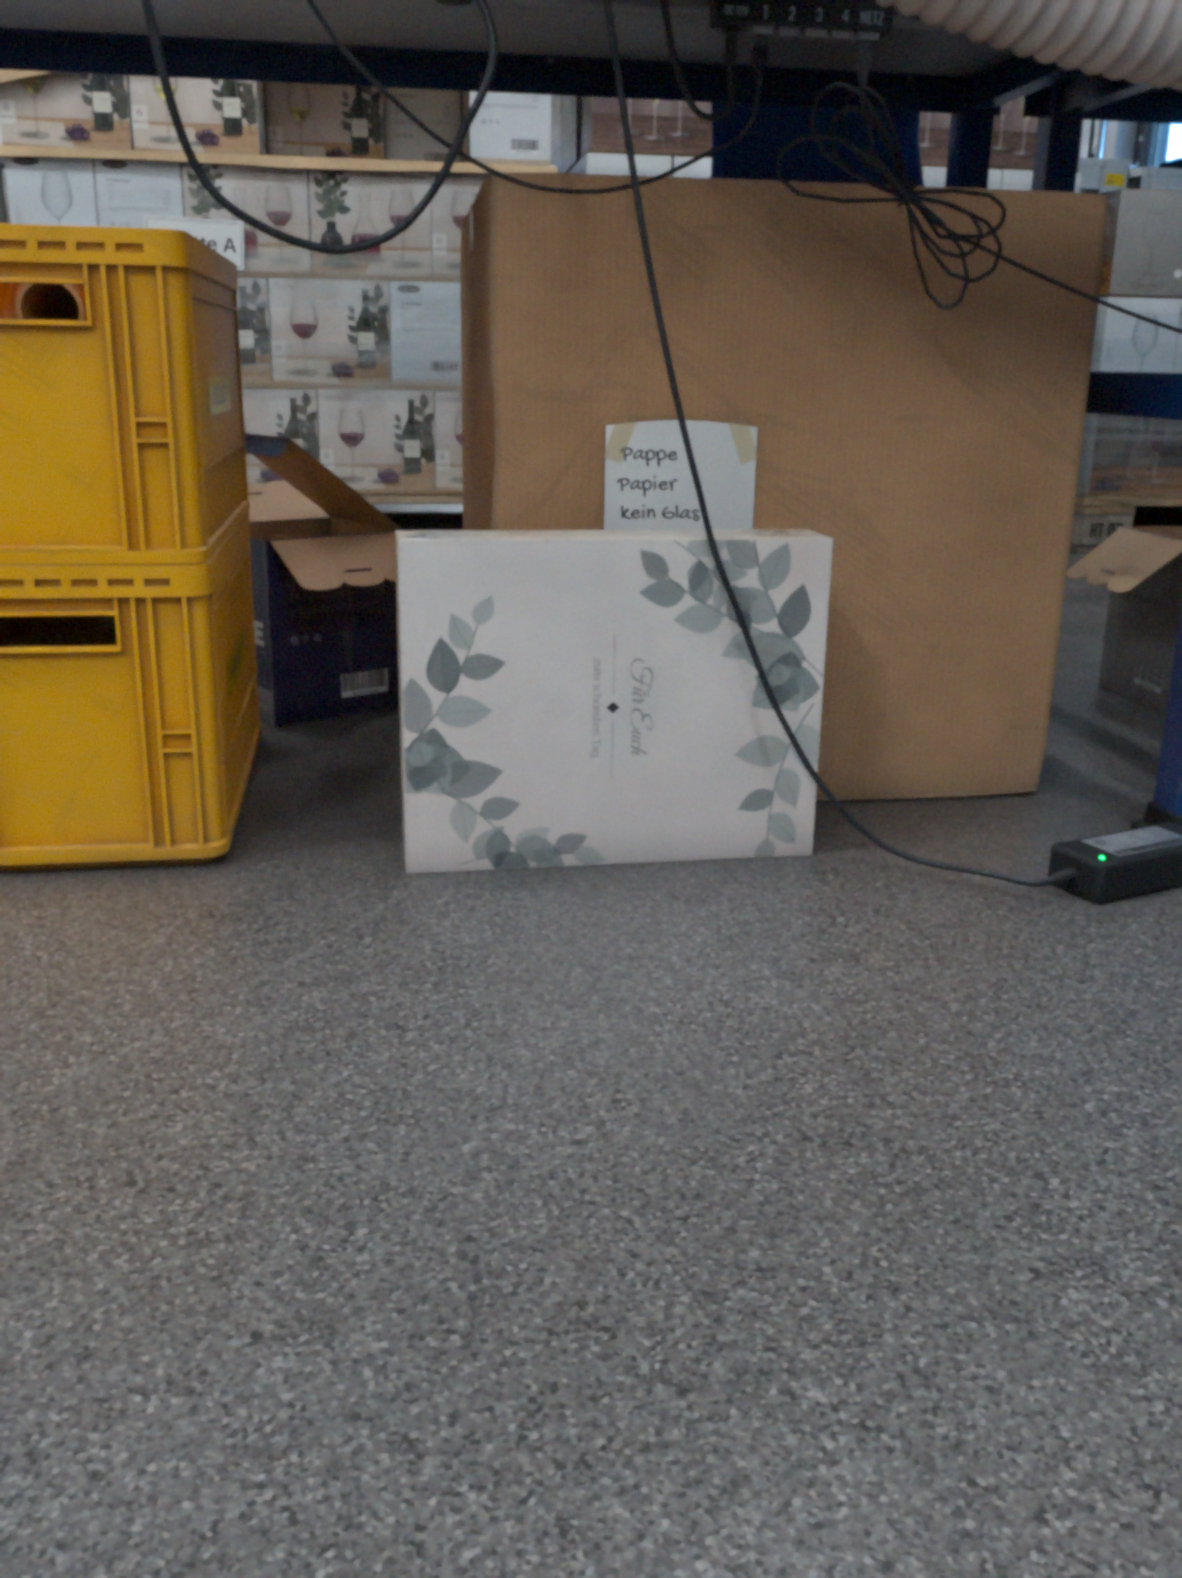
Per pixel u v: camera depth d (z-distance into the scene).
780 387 1.371
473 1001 1.025
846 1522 0.570
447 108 3.283
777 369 1.366
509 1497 0.579
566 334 1.326
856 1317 0.693
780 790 1.316
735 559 1.242
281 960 1.089
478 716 1.243
